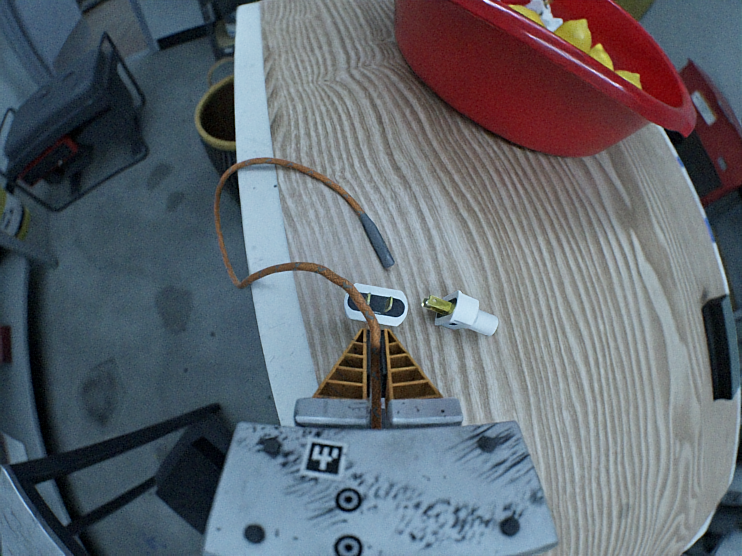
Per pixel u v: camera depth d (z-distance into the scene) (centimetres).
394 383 13.8
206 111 88.3
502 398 21.0
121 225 106.6
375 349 15.3
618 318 24.2
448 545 6.2
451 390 20.8
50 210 96.8
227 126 106.5
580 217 26.5
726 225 116.1
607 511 18.8
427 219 24.1
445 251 23.5
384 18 31.7
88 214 105.4
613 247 26.3
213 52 129.0
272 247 22.2
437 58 22.3
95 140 94.2
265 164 24.0
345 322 21.2
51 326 89.7
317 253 22.3
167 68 133.0
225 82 86.7
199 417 76.8
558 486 19.4
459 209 24.7
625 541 17.7
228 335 102.0
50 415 78.8
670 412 22.3
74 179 103.7
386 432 9.6
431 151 26.0
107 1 161.9
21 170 67.3
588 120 19.4
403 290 22.3
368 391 13.9
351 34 29.9
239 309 104.9
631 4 107.0
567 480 19.6
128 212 108.5
